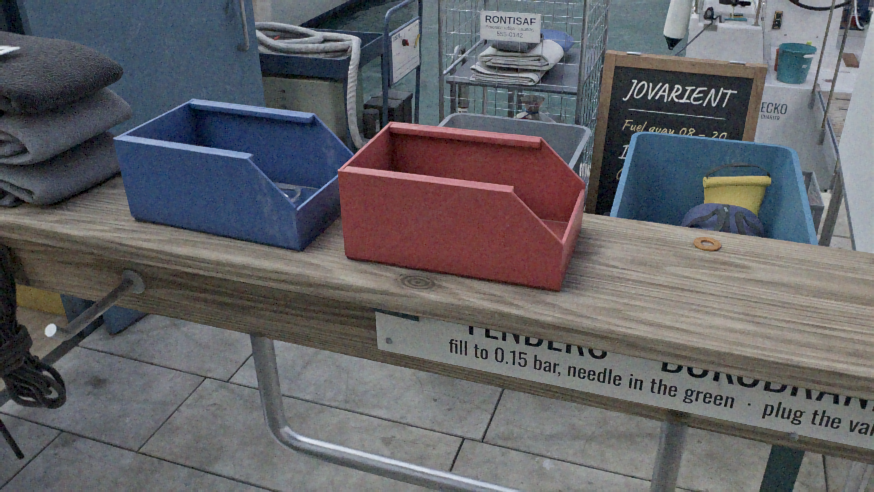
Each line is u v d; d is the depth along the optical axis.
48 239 0.641
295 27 4.278
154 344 2.928
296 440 0.806
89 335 2.986
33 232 0.643
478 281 0.549
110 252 0.622
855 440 0.581
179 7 2.851
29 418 2.568
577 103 2.976
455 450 2.413
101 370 2.793
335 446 0.796
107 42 2.625
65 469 2.361
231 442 2.458
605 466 2.341
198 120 0.696
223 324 0.757
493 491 0.742
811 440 0.594
